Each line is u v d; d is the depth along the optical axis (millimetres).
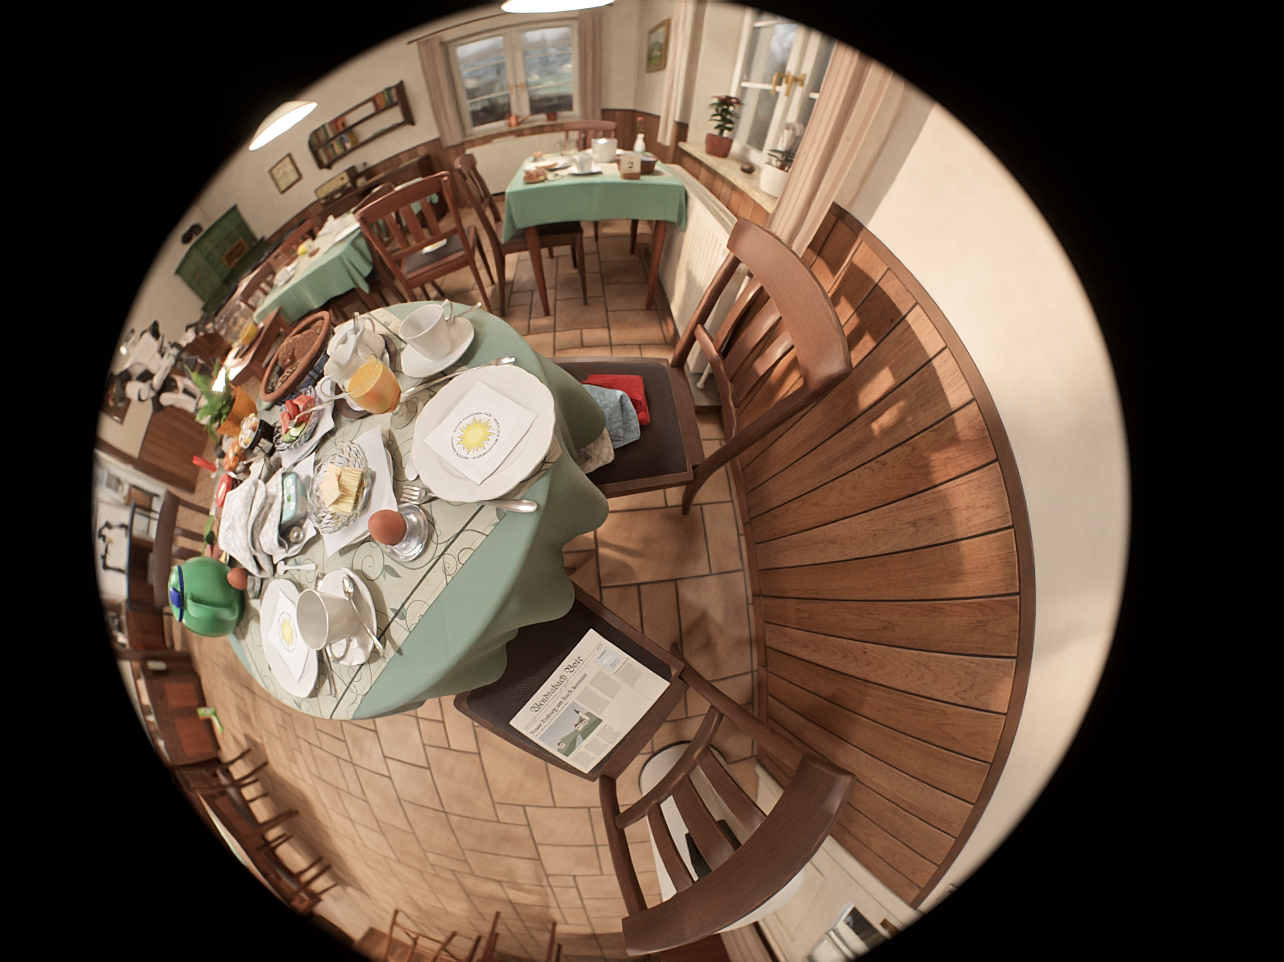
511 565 339
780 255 324
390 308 467
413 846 629
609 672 547
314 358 358
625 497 1140
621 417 638
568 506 417
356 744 800
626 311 1405
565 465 401
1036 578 104
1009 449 154
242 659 255
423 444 359
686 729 913
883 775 282
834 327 269
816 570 668
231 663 766
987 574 197
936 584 301
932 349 258
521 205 721
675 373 758
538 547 377
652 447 682
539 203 728
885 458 422
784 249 312
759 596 991
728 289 726
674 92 422
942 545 295
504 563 339
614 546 1092
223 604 218
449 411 382
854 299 393
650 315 1400
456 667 319
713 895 126
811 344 311
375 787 734
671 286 1189
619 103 1013
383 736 836
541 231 967
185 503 291
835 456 574
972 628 208
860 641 482
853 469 520
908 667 330
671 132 674
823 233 386
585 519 483
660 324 1386
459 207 1937
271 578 311
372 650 300
